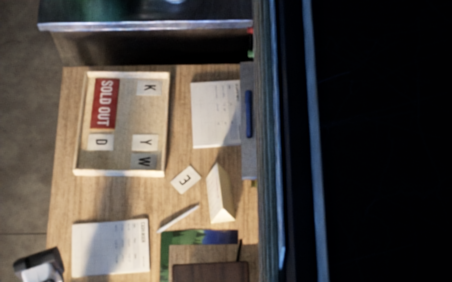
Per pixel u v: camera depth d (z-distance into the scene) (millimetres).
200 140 2269
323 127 554
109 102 2328
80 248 2145
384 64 575
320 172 592
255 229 2166
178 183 2225
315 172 631
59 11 2305
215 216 2137
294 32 721
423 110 559
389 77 570
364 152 546
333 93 566
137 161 2248
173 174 2241
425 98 563
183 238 2158
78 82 2375
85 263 2127
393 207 528
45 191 3037
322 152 547
